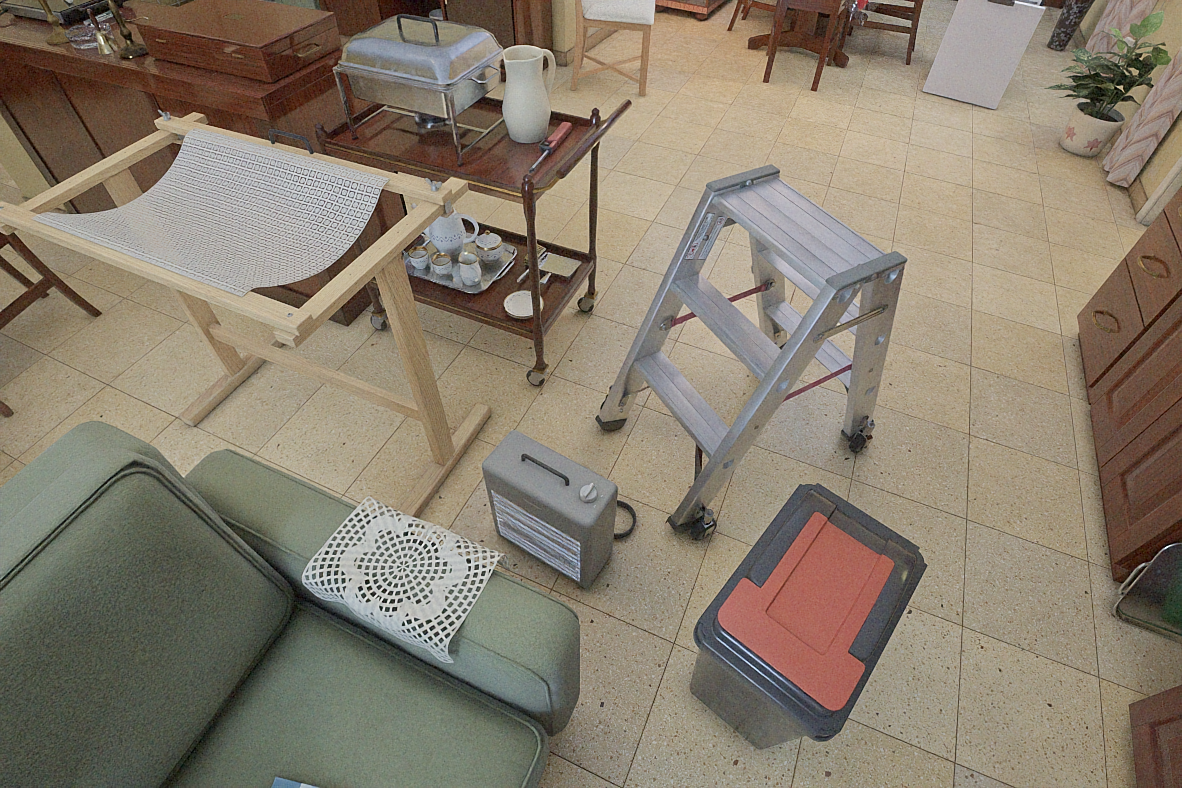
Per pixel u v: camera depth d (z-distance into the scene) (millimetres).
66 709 682
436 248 2016
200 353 2032
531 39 3396
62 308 2168
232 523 981
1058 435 1883
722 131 3184
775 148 3077
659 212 2656
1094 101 3047
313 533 958
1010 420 1920
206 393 1864
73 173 2201
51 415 1840
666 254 2454
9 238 1804
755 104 3420
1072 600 1523
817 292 1493
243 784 866
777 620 985
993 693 1372
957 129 3301
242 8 1684
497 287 1930
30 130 2113
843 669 930
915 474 1775
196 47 1579
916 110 3445
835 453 1819
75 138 2024
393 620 872
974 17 3248
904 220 2671
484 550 984
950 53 3418
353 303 2121
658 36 4106
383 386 1953
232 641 892
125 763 757
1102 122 2987
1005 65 3321
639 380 1735
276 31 1559
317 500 1001
